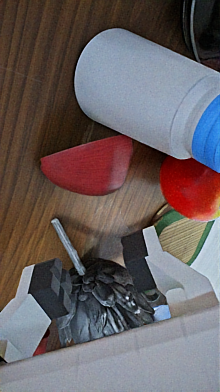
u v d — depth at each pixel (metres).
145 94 0.146
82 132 0.211
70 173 0.190
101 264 0.261
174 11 0.206
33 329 0.107
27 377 0.070
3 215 0.207
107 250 0.317
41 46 0.163
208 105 0.130
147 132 0.153
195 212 0.259
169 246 0.392
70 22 0.166
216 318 0.067
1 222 0.209
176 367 0.061
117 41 0.168
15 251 0.232
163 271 0.093
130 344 0.068
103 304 0.239
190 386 0.057
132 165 0.267
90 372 0.066
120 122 0.168
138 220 0.325
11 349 0.090
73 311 0.241
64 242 0.244
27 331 0.105
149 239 0.108
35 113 0.181
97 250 0.305
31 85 0.171
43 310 0.112
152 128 0.148
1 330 0.095
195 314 0.070
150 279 0.108
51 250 0.259
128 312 0.249
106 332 0.240
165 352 0.064
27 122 0.181
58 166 0.189
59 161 0.188
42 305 0.111
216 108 0.127
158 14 0.199
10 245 0.226
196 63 0.146
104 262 0.276
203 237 0.453
